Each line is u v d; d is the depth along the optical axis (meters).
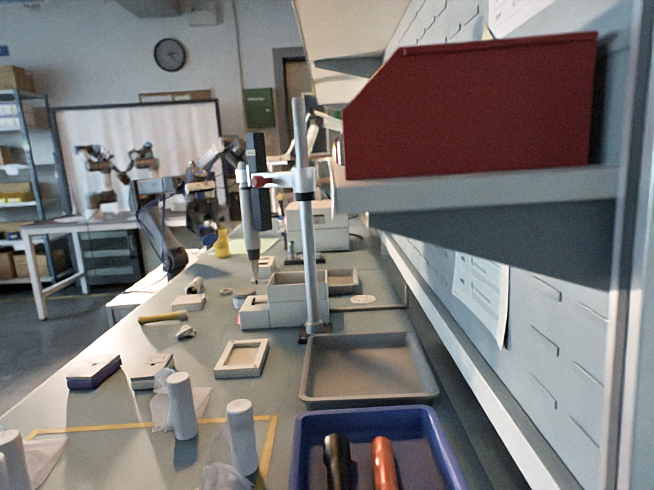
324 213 1.673
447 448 0.510
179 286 1.367
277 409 0.671
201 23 4.275
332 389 0.710
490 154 0.308
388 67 0.299
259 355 0.820
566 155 0.306
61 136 3.916
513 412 0.468
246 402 0.535
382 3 0.931
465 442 0.572
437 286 0.837
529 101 0.300
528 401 0.459
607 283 0.292
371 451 0.534
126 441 0.619
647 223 0.244
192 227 1.486
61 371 0.846
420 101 0.303
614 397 0.281
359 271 1.408
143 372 0.766
